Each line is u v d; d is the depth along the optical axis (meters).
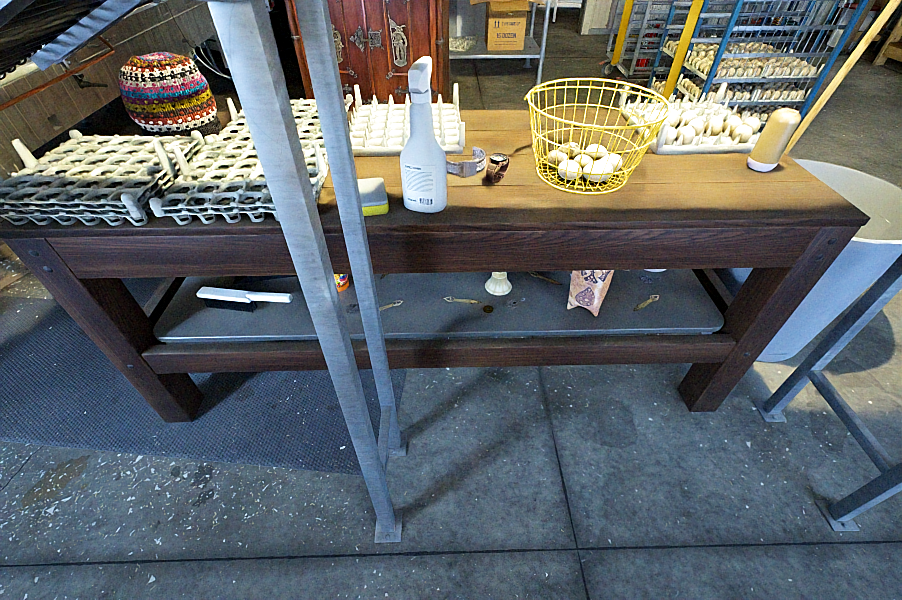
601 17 5.079
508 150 1.142
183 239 0.902
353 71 2.852
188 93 1.079
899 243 1.145
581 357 1.219
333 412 1.426
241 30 0.345
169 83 1.045
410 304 1.275
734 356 1.225
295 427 1.386
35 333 1.681
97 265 0.944
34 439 1.357
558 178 1.030
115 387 1.498
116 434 1.369
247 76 0.369
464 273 1.378
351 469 1.285
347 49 2.762
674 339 1.201
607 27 5.140
